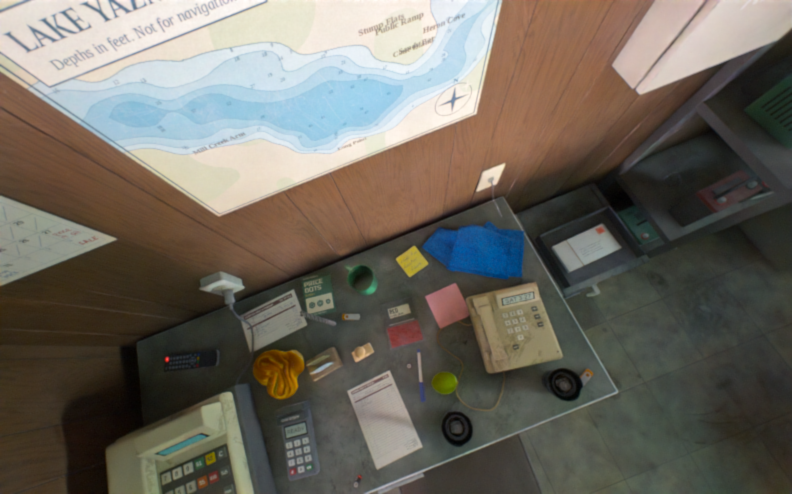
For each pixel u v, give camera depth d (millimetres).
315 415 930
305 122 498
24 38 290
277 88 427
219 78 387
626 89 767
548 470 1424
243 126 463
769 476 1325
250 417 901
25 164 397
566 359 897
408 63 468
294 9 349
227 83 396
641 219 1411
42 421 807
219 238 709
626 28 572
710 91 870
